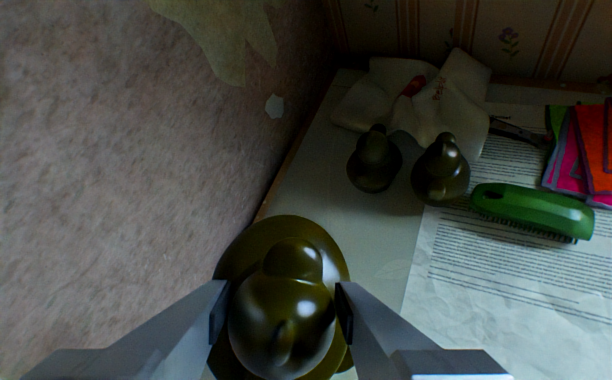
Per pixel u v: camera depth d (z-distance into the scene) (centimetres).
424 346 8.2
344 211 49.3
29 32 24.3
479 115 48.0
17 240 26.7
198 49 37.9
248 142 49.9
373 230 46.7
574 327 35.9
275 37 49.6
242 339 12.0
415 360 6.7
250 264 16.1
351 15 58.7
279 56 51.6
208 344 11.1
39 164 26.8
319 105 60.3
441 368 6.5
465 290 40.2
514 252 40.8
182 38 35.7
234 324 12.4
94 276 33.3
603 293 36.6
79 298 32.5
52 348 31.3
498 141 48.0
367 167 46.5
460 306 39.6
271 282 12.6
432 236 44.2
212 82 40.9
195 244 45.0
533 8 46.2
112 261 34.7
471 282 40.5
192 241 44.4
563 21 46.1
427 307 40.5
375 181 45.5
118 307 36.6
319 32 60.5
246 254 16.4
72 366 6.1
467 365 6.6
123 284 36.5
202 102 40.2
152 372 6.2
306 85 60.9
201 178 43.1
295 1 51.9
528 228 41.6
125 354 6.5
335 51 67.5
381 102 55.3
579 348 34.9
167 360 7.2
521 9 46.9
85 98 28.7
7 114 24.3
